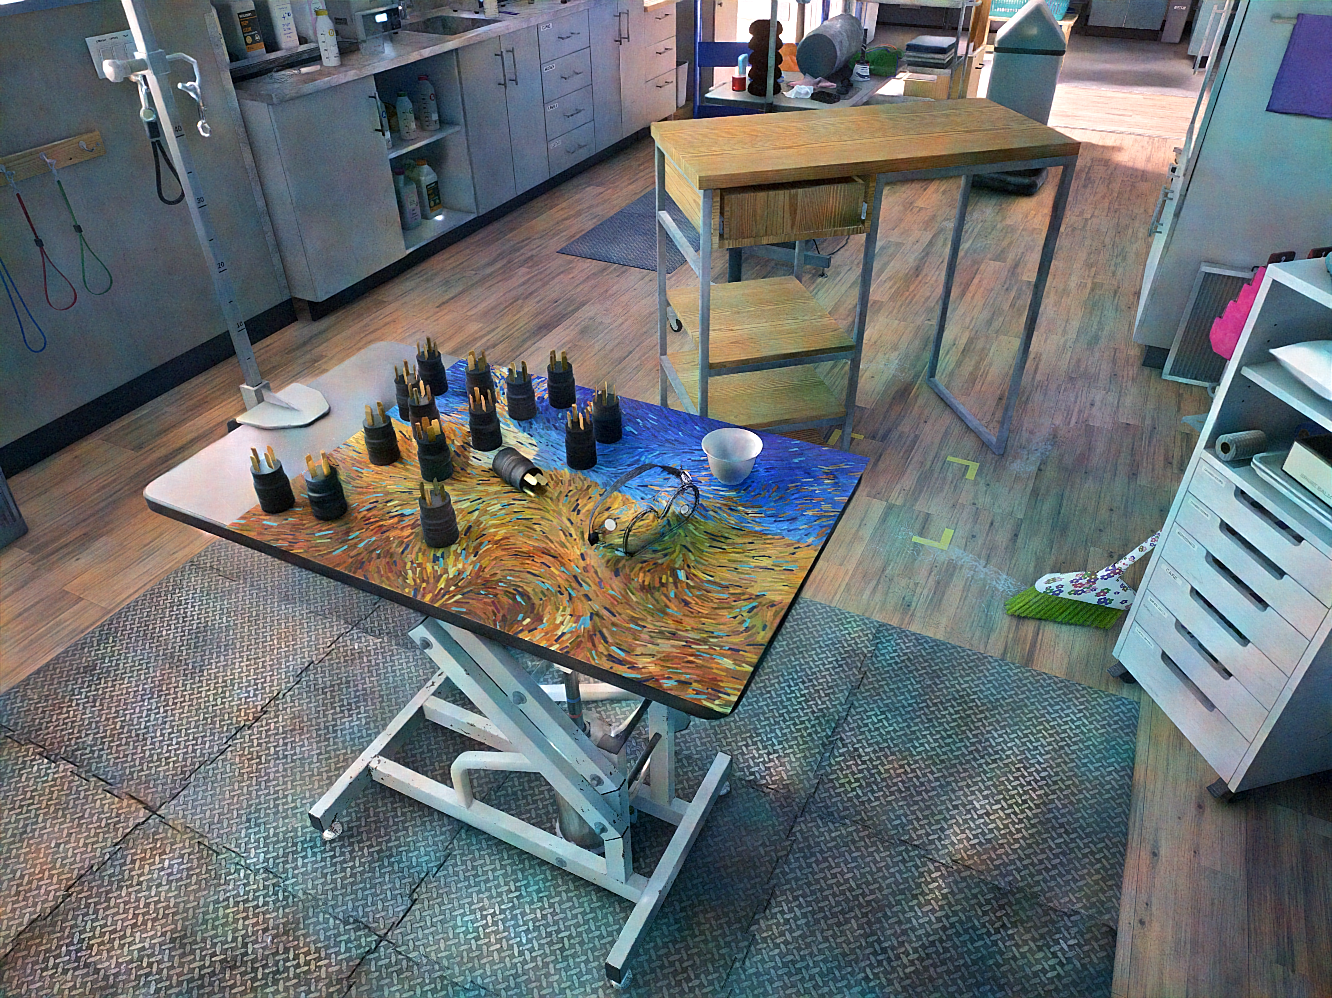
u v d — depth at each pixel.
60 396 2.999
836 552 2.585
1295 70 2.710
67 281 2.881
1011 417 2.889
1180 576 1.919
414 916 1.726
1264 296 1.615
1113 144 5.745
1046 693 2.152
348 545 1.236
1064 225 4.622
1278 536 1.663
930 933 1.692
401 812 1.907
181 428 3.140
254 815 1.904
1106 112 6.361
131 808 1.920
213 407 3.251
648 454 1.407
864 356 3.520
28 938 1.698
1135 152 5.606
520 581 1.175
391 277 4.146
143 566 2.559
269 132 3.330
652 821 1.886
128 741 2.060
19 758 2.025
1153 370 3.414
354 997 1.608
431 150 4.401
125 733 2.078
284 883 1.782
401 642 2.301
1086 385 3.328
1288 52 2.701
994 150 2.340
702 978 1.630
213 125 3.243
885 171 2.299
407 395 1.459
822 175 2.264
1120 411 3.182
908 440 3.045
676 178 2.535
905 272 4.163
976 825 1.872
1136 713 2.107
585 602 1.142
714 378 2.874
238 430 1.474
